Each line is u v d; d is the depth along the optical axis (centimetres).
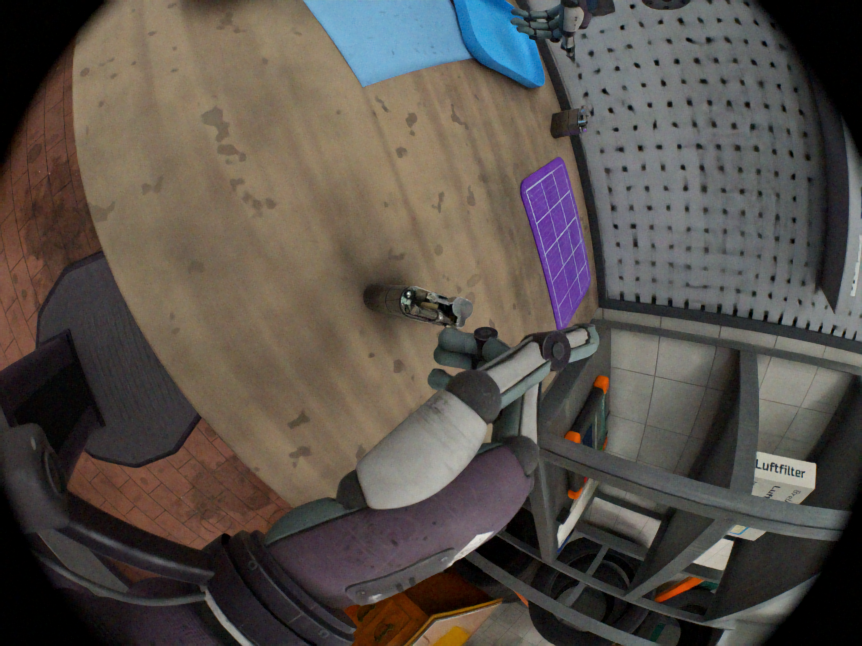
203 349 16.2
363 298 23.9
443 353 18.7
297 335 20.8
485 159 31.3
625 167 43.9
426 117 25.1
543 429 48.3
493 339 16.3
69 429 26.5
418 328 28.4
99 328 42.6
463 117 28.2
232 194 15.9
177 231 13.9
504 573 94.0
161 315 13.9
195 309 15.6
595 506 113.4
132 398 50.2
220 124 13.9
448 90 26.2
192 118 12.4
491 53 29.3
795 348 28.8
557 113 40.3
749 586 24.6
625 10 21.9
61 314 33.2
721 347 45.0
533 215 38.9
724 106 21.6
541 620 84.6
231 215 16.2
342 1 15.9
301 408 21.6
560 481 60.8
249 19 11.8
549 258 43.2
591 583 72.7
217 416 17.1
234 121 14.5
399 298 20.2
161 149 11.6
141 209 11.8
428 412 9.8
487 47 28.7
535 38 27.3
